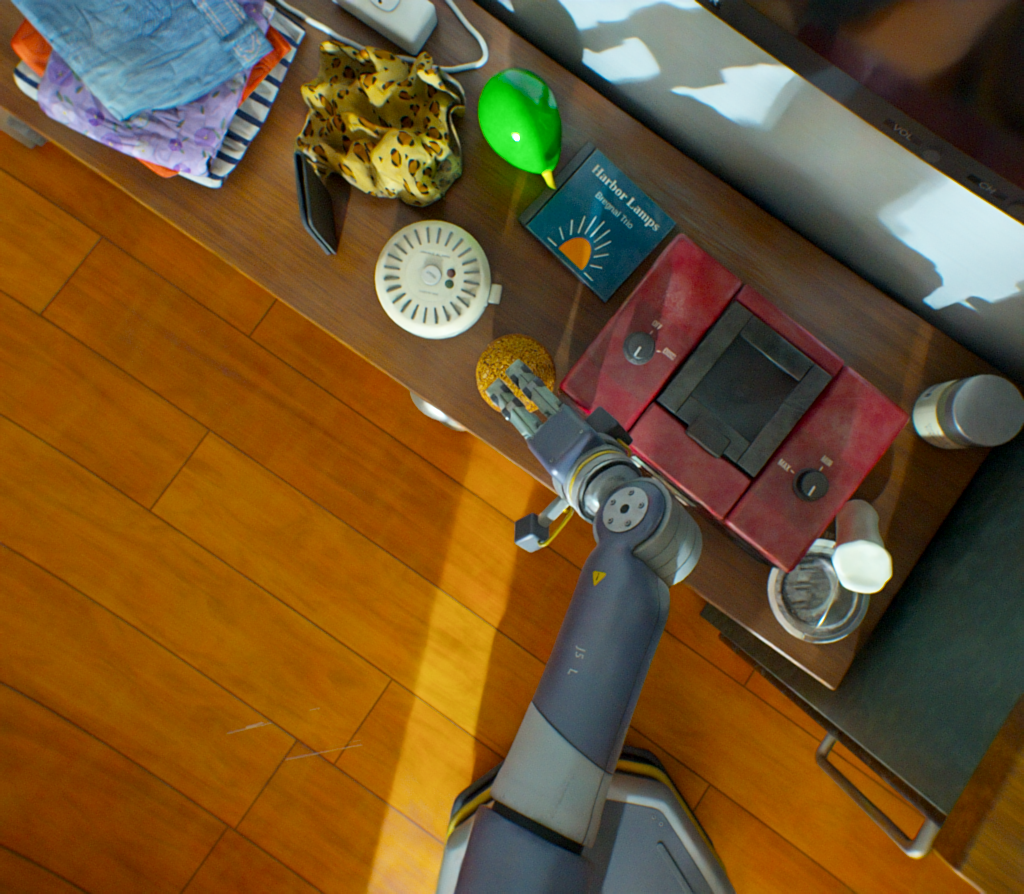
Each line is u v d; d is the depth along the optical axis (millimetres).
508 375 723
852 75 461
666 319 739
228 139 819
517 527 625
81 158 835
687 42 718
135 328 1442
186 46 771
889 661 805
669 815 1171
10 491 1420
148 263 1449
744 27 483
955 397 765
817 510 734
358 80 800
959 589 775
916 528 842
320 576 1428
